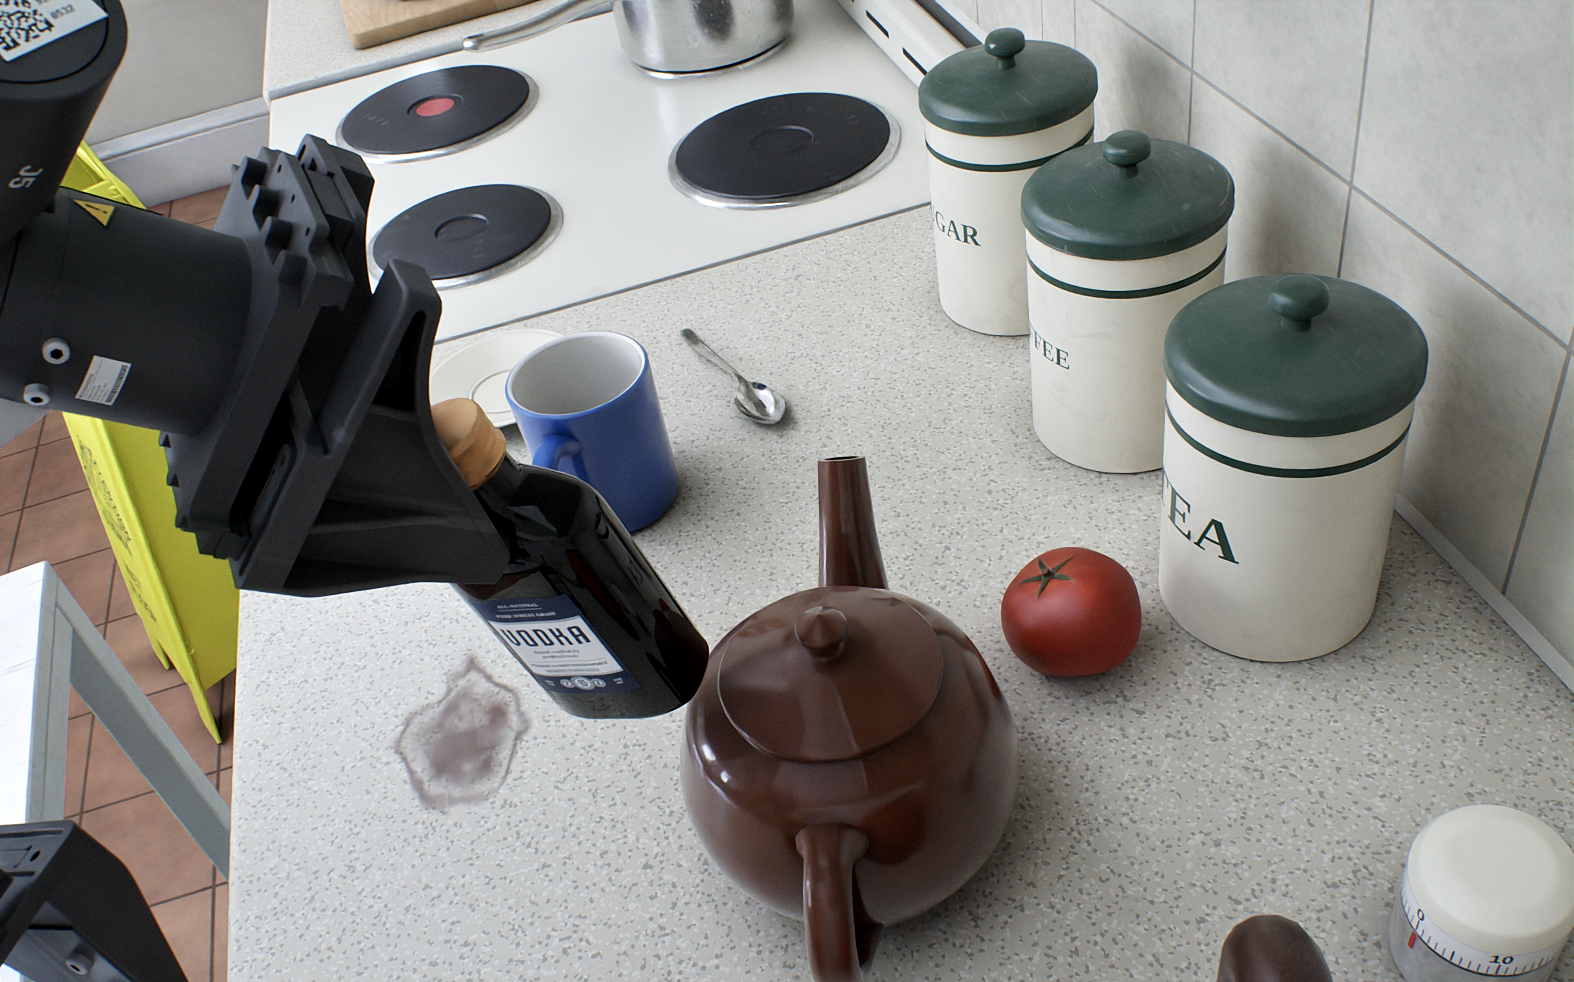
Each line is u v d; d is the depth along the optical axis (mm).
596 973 556
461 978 564
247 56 3192
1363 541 577
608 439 709
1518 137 518
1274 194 711
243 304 343
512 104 1235
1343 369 530
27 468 2527
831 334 881
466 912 588
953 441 779
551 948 568
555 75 1291
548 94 1260
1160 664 633
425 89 1293
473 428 410
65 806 1867
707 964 552
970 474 754
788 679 499
